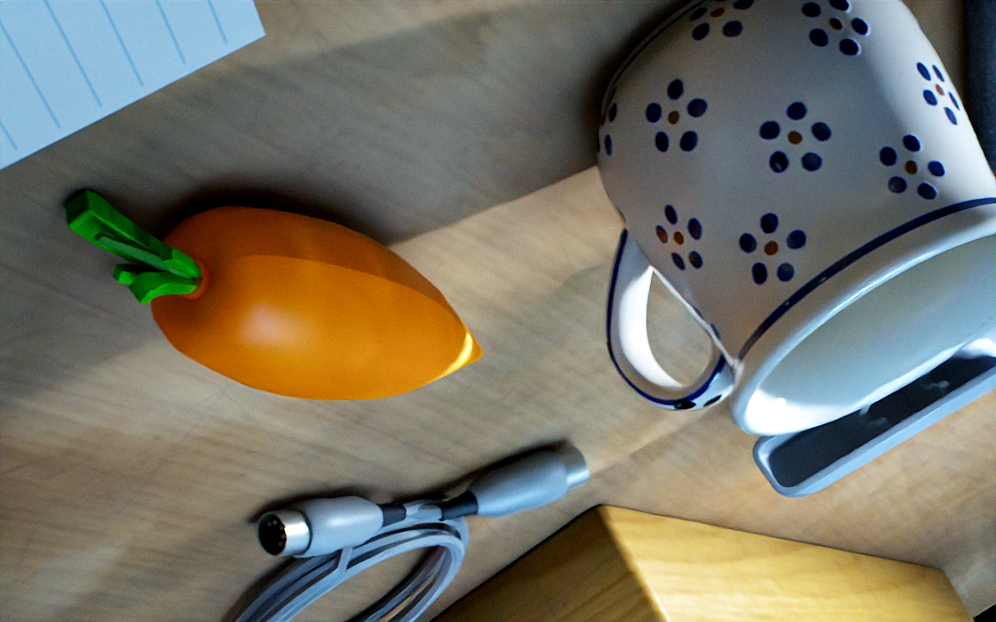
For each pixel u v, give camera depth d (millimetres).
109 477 726
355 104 610
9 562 743
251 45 565
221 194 616
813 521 1143
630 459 941
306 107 600
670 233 651
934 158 638
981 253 683
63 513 732
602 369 846
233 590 854
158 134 578
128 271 590
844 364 698
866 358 699
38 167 565
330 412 764
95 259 613
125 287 633
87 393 673
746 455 1008
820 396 694
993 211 632
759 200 633
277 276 603
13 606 773
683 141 640
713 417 947
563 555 969
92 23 511
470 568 959
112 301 636
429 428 815
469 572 963
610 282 698
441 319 658
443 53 610
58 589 779
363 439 796
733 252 640
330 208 650
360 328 625
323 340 617
